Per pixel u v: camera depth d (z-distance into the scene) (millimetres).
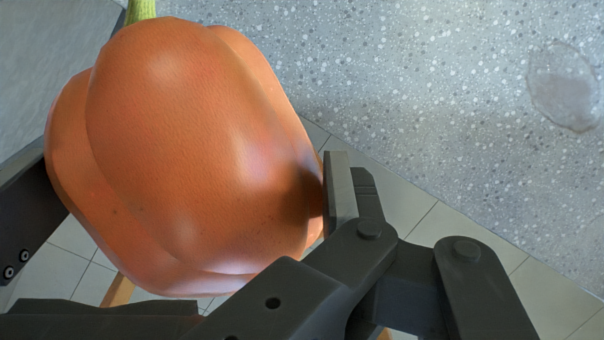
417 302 83
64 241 1447
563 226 399
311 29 313
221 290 119
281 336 58
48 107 886
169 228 105
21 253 110
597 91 343
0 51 585
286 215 114
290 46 317
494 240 1527
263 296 65
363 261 79
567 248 411
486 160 366
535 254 412
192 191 100
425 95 338
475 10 312
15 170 112
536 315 1695
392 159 361
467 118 348
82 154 106
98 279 1522
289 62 322
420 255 89
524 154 365
